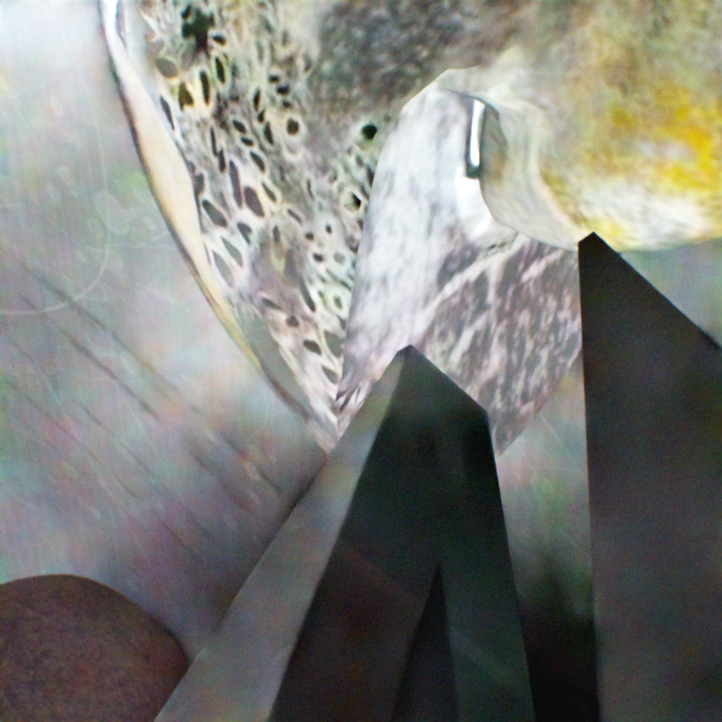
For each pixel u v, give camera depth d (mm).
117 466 387
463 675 113
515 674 118
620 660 76
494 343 204
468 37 162
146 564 408
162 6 182
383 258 176
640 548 82
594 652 283
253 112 177
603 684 76
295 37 170
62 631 379
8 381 406
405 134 166
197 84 182
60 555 449
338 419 189
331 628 104
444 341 195
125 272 330
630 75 153
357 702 103
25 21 304
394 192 170
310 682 101
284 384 196
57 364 379
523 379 215
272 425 321
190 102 184
